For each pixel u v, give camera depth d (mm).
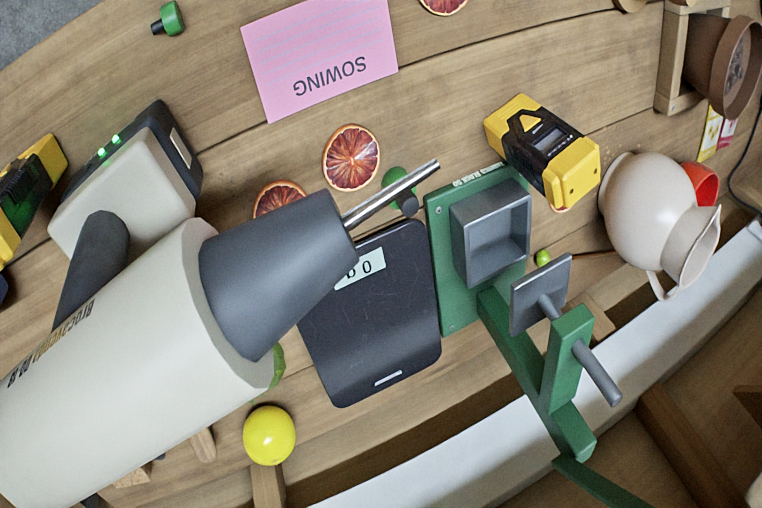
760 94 605
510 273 533
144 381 112
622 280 705
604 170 522
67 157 277
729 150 648
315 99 339
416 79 364
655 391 507
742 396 437
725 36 362
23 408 111
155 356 112
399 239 428
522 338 464
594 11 389
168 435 124
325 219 131
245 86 313
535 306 379
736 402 481
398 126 383
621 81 452
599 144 493
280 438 468
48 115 254
